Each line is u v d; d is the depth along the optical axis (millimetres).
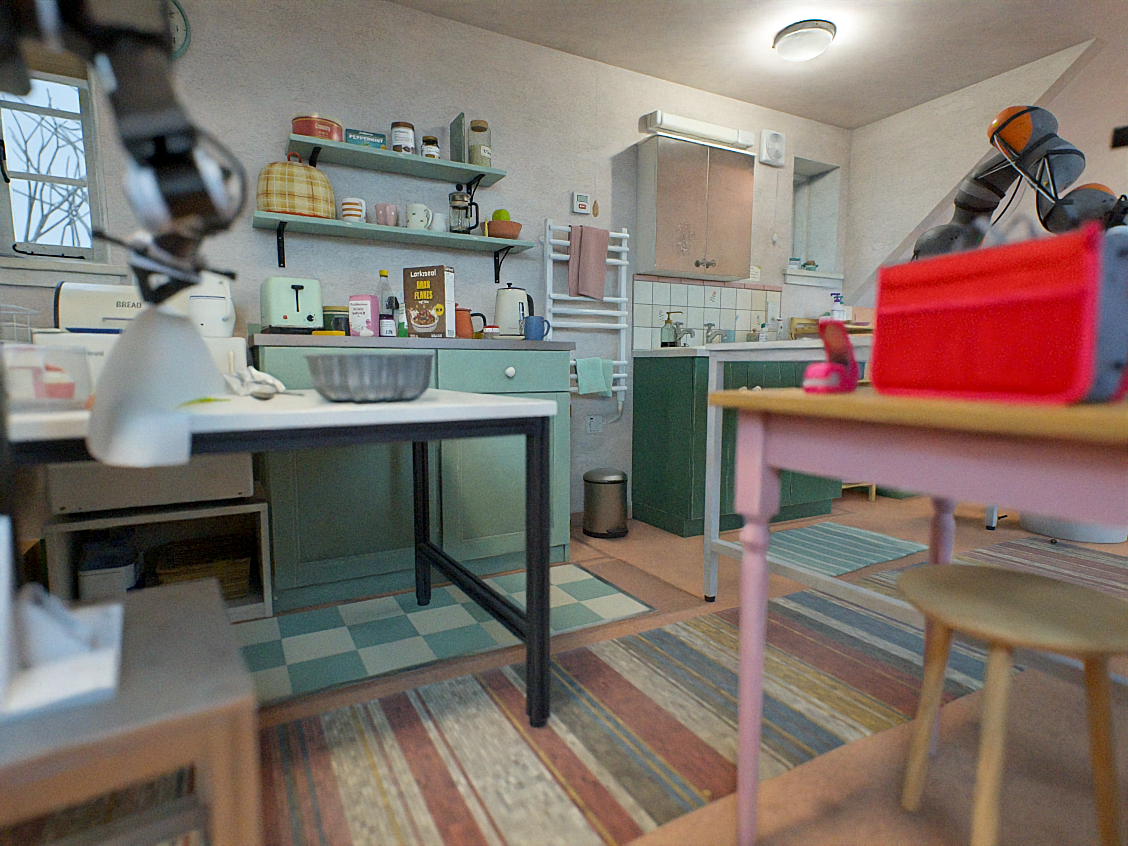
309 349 1946
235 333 2273
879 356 852
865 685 1552
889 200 3547
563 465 2433
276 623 1915
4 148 2149
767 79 3060
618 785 1181
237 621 1936
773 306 3539
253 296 2289
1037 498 638
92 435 846
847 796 1164
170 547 2156
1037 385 656
